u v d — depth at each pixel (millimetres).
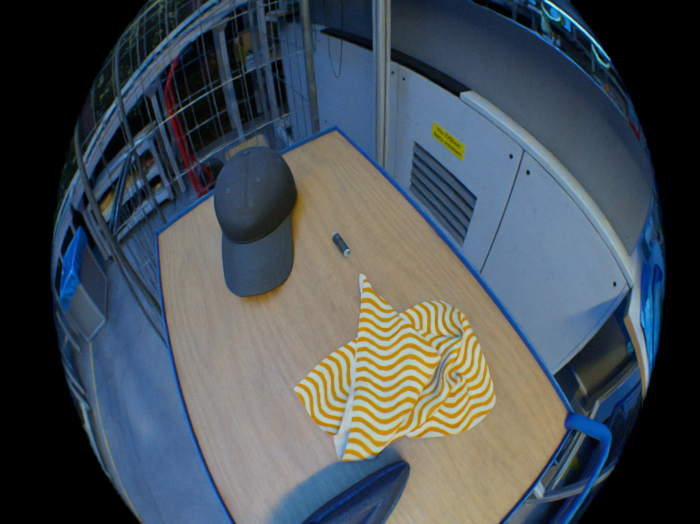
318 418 386
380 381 402
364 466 349
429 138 884
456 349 396
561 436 324
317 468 347
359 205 598
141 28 971
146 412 1134
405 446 362
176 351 435
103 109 1195
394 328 445
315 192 623
